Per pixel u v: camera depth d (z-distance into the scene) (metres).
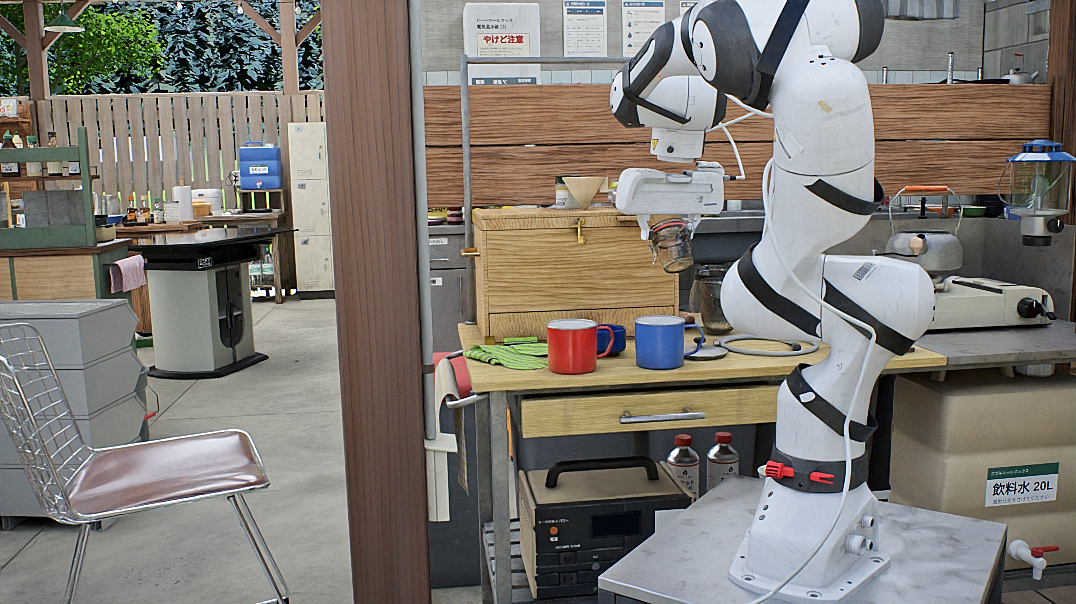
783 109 0.933
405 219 1.251
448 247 3.652
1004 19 4.278
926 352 1.514
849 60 0.979
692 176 1.489
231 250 4.564
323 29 1.200
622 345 1.529
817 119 0.906
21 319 2.541
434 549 2.232
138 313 5.412
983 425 1.557
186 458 1.871
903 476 1.697
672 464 1.848
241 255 4.983
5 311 2.661
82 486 1.778
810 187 0.945
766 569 1.027
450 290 3.680
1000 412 1.558
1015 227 1.921
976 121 2.091
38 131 7.326
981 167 2.110
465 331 1.805
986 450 1.569
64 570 2.378
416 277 1.271
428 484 1.340
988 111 2.091
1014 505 1.591
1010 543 1.603
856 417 1.048
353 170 1.231
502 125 1.940
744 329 1.089
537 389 1.425
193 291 4.603
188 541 2.566
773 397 1.448
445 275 3.668
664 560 1.106
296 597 2.218
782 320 1.049
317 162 7.236
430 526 2.218
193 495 1.636
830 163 0.923
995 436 1.564
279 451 3.395
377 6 1.203
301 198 7.262
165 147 7.470
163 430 3.697
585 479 1.654
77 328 2.536
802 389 1.056
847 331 1.020
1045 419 1.573
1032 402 1.564
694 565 1.090
